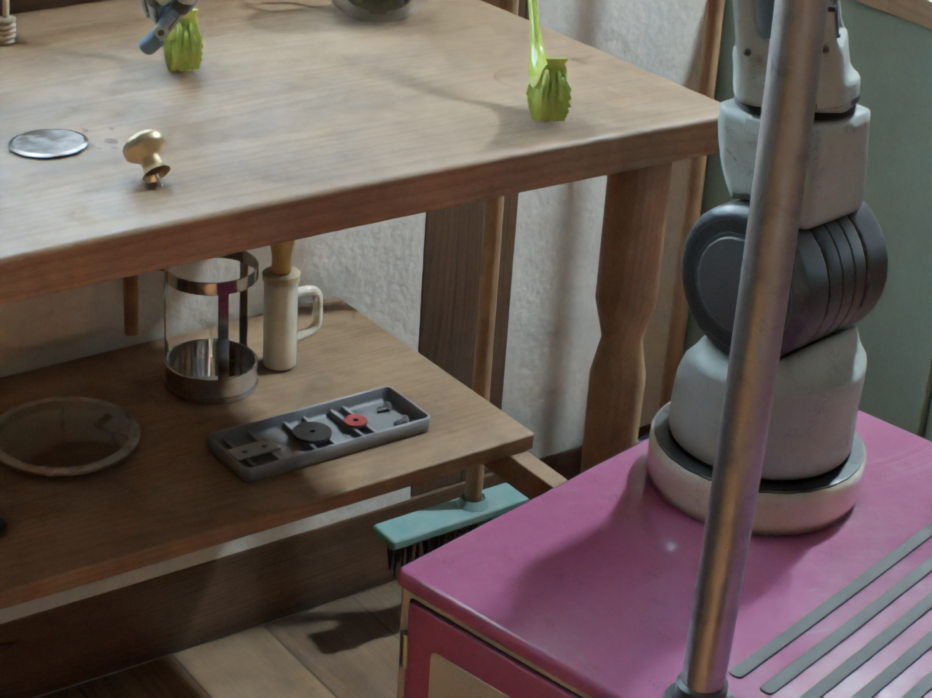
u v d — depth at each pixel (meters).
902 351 2.267
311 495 1.767
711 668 1.202
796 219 1.057
